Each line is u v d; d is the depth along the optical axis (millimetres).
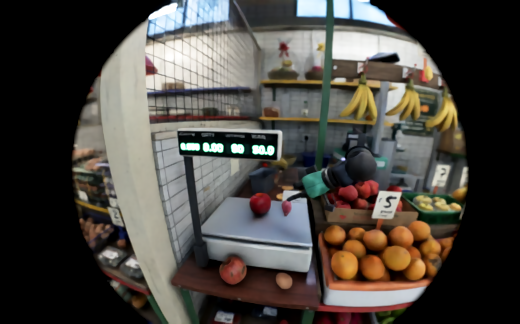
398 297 433
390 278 498
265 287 480
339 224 685
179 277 492
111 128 349
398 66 666
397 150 1598
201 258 514
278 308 714
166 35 1727
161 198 482
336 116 1832
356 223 686
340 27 1502
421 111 1664
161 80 1968
